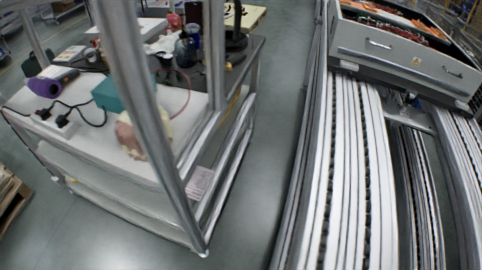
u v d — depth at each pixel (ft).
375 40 2.724
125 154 1.782
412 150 3.931
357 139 2.181
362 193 1.762
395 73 2.942
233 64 2.708
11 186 3.336
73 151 1.889
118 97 1.898
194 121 2.079
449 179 2.245
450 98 2.726
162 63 2.764
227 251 3.526
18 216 3.344
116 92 1.947
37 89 2.091
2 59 8.399
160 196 2.621
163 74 2.590
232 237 3.699
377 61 2.898
